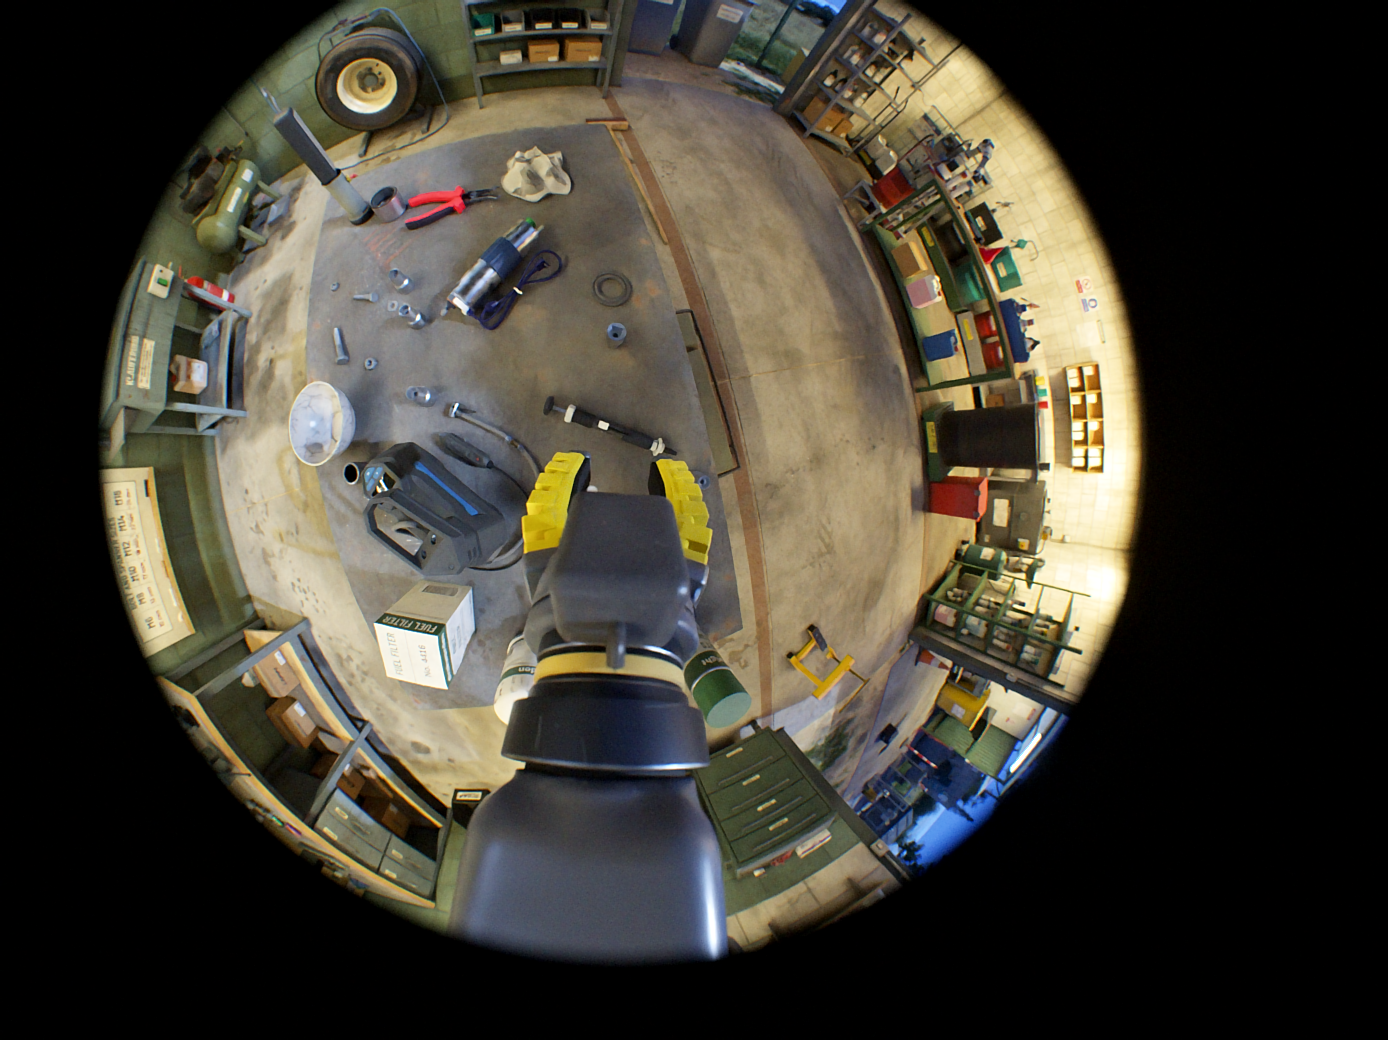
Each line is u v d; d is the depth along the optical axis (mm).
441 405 369
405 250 355
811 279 1540
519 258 360
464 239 376
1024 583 1143
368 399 345
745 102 1593
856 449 1566
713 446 1246
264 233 807
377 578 338
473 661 363
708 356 1270
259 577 828
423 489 266
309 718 657
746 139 1531
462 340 376
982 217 1177
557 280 405
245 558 805
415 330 362
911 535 1733
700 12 877
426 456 307
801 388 1476
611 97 1319
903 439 1702
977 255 862
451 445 349
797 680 1470
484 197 368
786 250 1509
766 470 1412
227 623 536
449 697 348
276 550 883
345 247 328
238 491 820
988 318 1708
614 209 426
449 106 1083
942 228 1778
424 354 365
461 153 370
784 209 1538
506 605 379
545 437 397
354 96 549
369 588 334
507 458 386
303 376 960
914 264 1452
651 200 1335
